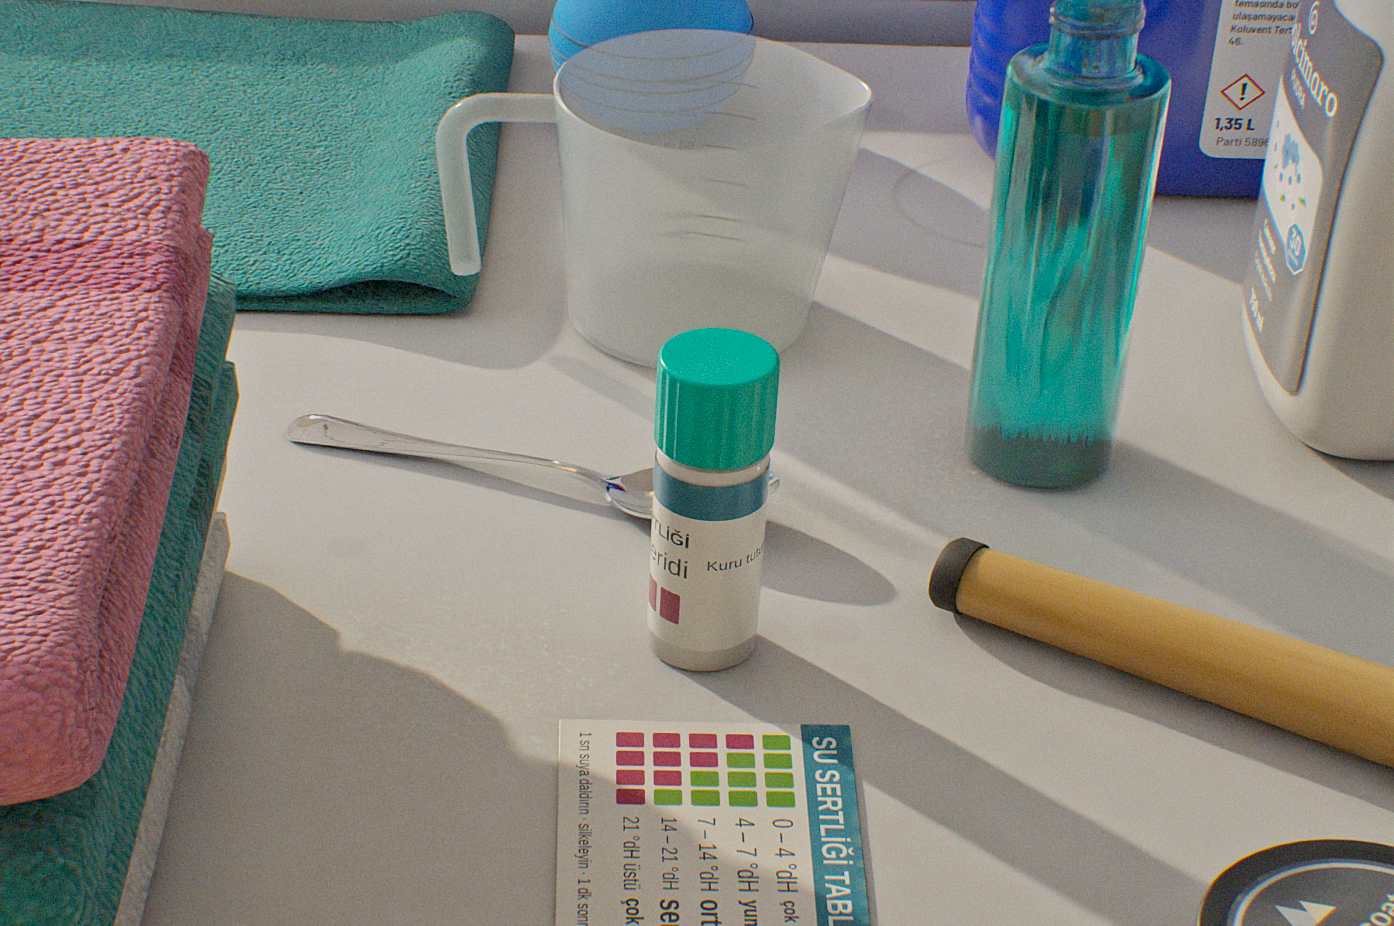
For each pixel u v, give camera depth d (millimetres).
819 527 842
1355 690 752
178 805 732
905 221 992
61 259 704
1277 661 761
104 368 662
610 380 903
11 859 584
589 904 706
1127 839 735
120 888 620
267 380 895
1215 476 871
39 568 598
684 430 742
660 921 702
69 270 700
